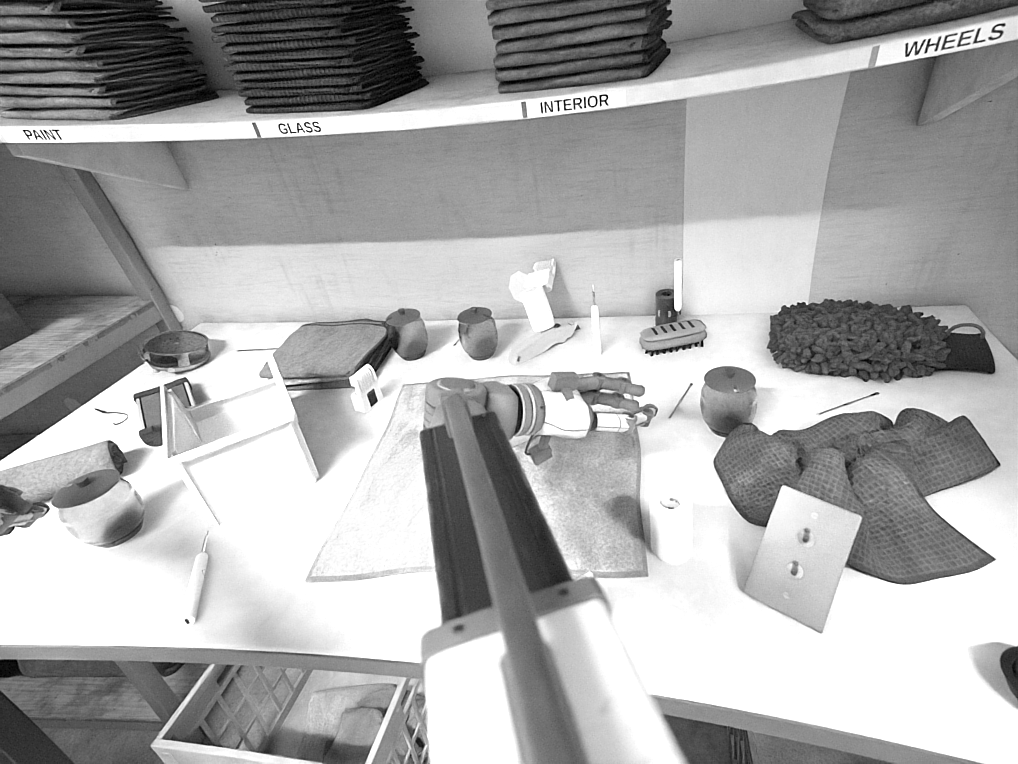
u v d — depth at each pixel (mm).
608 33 679
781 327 970
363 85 797
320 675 1571
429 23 954
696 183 1003
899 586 626
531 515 358
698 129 959
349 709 1403
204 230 1246
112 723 1477
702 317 1116
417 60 881
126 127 820
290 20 750
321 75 773
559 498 768
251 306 1333
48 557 823
